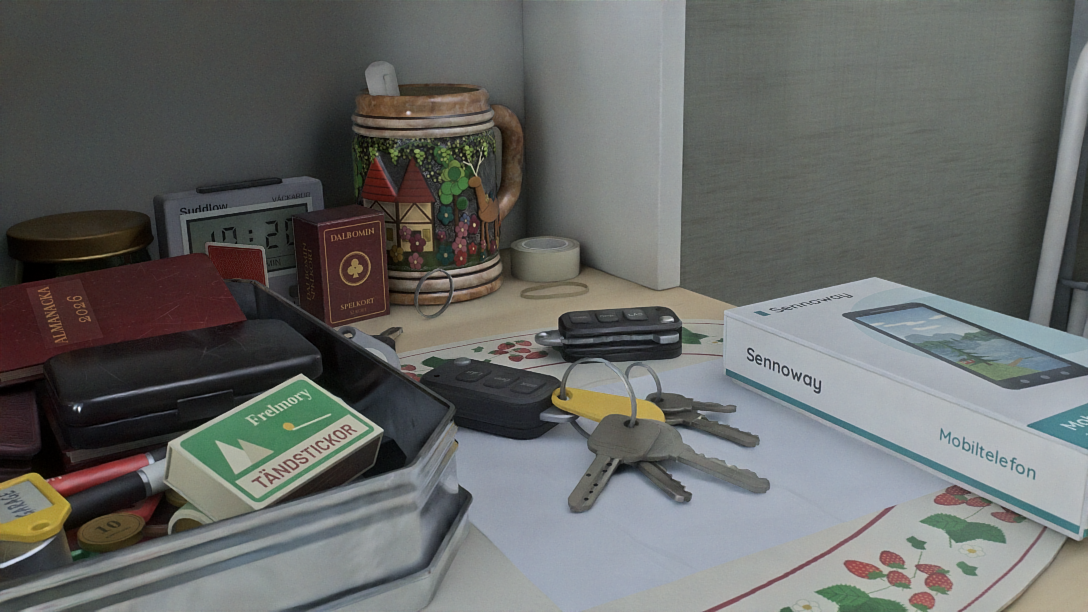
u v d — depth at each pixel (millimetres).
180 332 434
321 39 623
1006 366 393
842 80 952
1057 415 348
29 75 542
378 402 392
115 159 575
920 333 430
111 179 576
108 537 329
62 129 557
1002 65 1079
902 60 991
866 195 1008
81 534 331
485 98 602
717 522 355
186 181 599
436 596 316
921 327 438
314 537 286
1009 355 404
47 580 248
